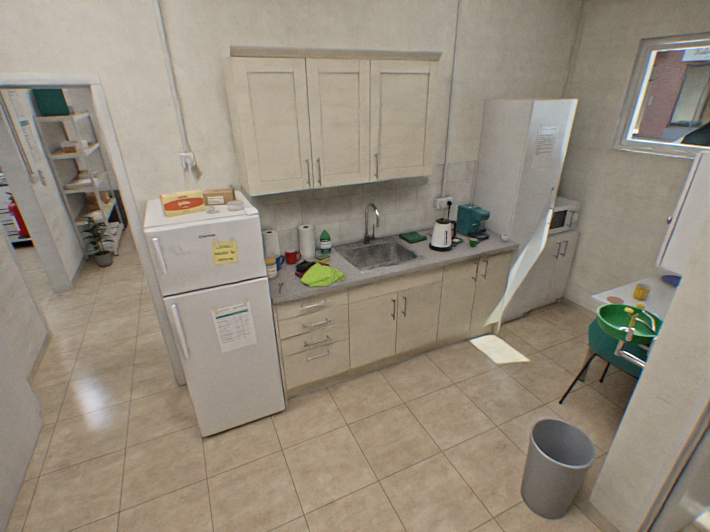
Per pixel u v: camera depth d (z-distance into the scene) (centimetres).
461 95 295.2
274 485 216.3
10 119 364.9
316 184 238.9
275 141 218.6
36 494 213.1
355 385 288.3
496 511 201.7
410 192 310.4
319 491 212.8
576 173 352.0
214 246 195.3
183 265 192.6
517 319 367.2
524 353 320.4
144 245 239.4
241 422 249.7
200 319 208.3
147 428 253.8
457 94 293.4
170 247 186.4
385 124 243.4
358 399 275.3
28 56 184.2
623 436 173.8
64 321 373.1
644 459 166.9
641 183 303.9
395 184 301.2
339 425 254.3
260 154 217.9
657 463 162.0
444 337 314.3
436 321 302.1
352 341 272.1
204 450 237.8
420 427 252.0
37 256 521.4
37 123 429.8
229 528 195.4
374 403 271.6
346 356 275.5
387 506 204.7
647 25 279.0
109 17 191.0
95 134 551.3
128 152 217.2
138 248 239.9
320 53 208.3
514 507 203.5
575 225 363.5
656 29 274.5
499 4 278.3
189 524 197.4
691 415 144.9
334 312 254.6
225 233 195.2
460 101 297.0
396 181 300.5
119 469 226.6
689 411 146.6
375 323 274.6
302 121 219.8
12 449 216.4
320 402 273.1
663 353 150.9
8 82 184.0
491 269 305.3
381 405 269.8
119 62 199.6
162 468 226.8
